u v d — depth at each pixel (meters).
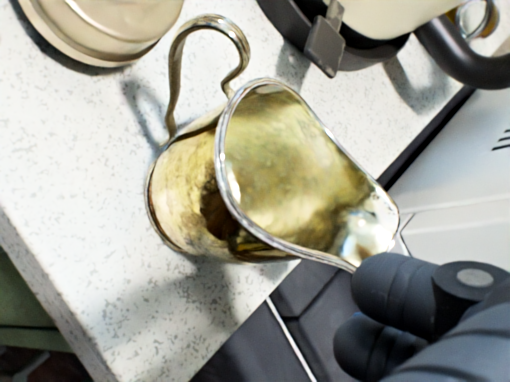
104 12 0.228
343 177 0.263
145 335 0.264
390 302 0.147
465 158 0.455
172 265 0.280
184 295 0.282
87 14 0.222
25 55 0.246
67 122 0.254
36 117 0.245
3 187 0.231
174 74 0.224
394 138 0.430
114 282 0.258
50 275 0.240
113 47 0.238
